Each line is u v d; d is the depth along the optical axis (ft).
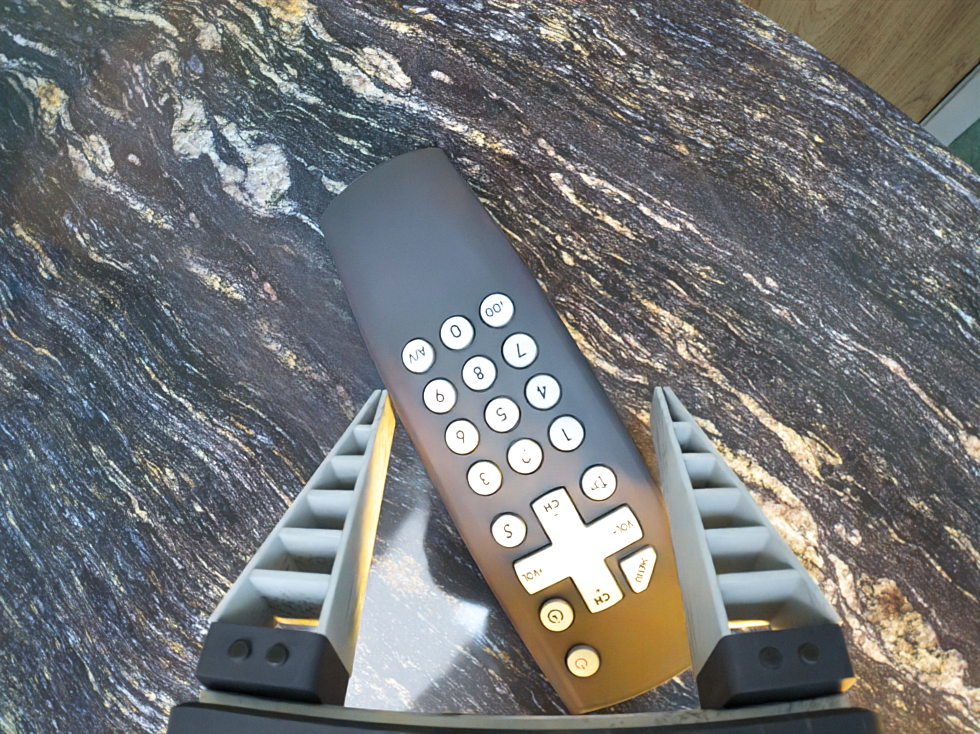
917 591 0.595
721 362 0.675
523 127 0.756
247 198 0.804
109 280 0.825
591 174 0.733
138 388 0.788
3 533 0.797
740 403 0.665
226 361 0.771
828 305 0.664
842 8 2.472
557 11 0.777
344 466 0.490
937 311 0.639
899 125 0.679
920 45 2.278
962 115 2.337
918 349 0.637
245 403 0.758
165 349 0.790
